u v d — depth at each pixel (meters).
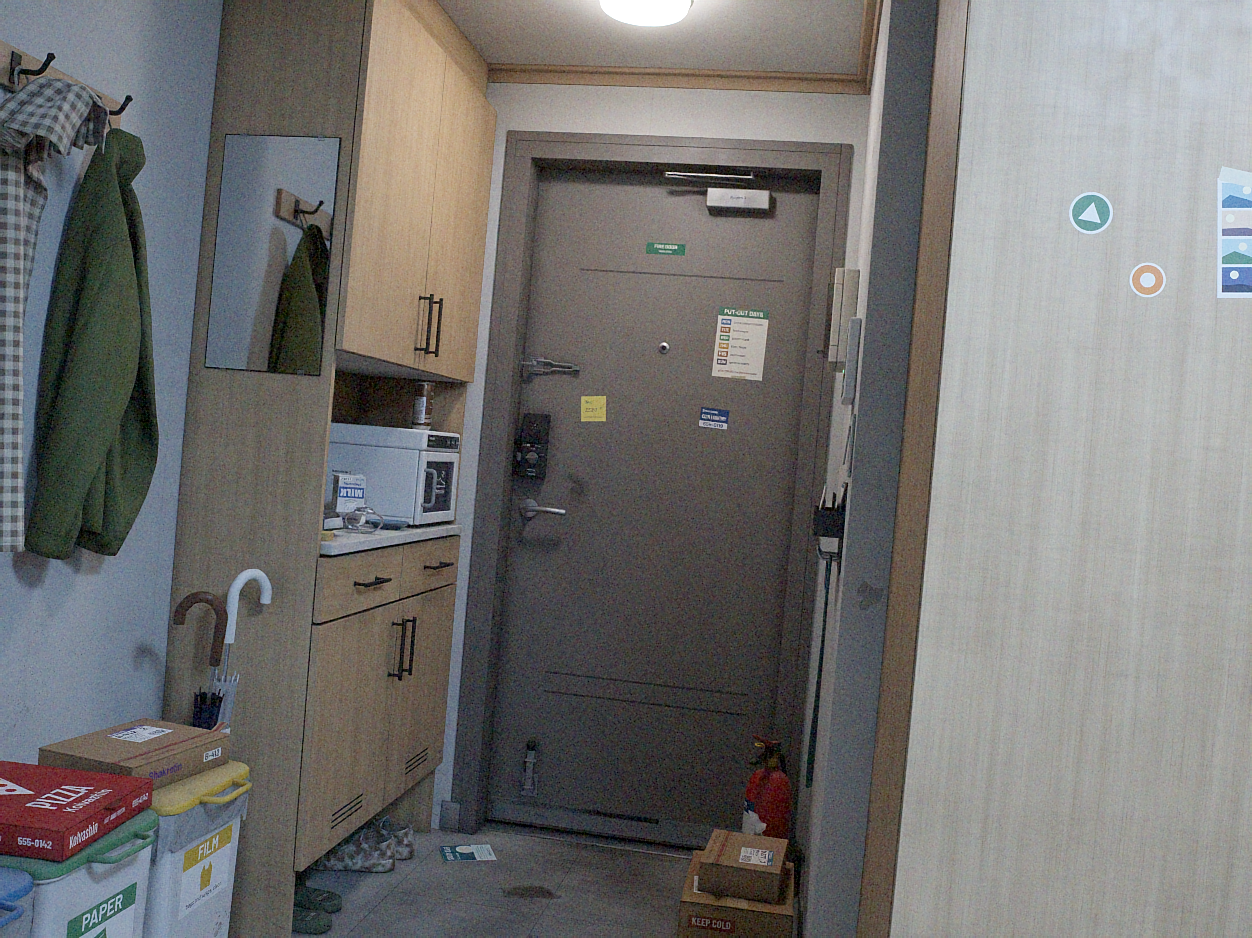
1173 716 1.387
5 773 1.791
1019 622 1.418
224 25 2.475
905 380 2.020
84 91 1.811
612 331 3.441
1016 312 1.421
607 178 3.448
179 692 2.479
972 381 1.429
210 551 2.470
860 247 2.902
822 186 3.222
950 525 1.432
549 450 3.470
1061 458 1.411
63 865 1.579
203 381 2.475
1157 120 1.395
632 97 3.322
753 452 3.370
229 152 2.466
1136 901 1.392
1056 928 1.407
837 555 2.472
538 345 3.478
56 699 2.121
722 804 3.376
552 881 3.061
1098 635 1.402
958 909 1.426
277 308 2.444
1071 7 1.413
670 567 3.407
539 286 3.479
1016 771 1.417
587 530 3.449
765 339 3.367
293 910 2.661
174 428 2.448
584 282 3.456
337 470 3.082
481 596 3.373
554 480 3.467
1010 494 1.421
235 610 2.338
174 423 2.446
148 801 1.827
